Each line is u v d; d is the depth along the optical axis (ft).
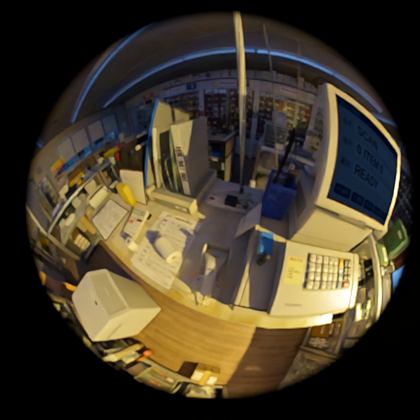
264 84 4.900
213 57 3.200
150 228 1.546
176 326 2.285
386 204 0.266
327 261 0.670
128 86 4.144
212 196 1.880
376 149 0.228
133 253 1.251
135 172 1.618
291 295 0.603
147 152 1.374
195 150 1.437
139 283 3.174
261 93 5.710
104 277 1.614
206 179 1.955
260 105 7.131
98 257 3.438
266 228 1.162
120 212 1.711
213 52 2.418
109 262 3.448
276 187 0.962
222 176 5.430
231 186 2.191
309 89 3.689
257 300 0.696
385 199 0.268
